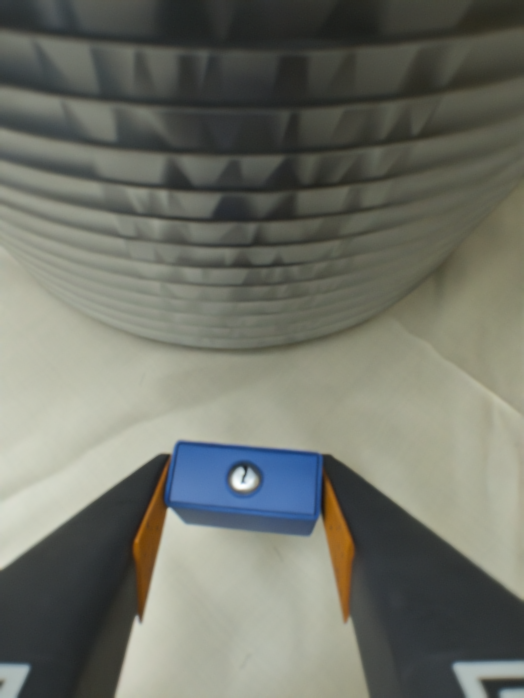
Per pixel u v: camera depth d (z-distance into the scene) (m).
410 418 0.220
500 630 0.079
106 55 0.079
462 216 0.157
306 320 0.194
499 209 0.277
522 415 0.222
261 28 0.074
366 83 0.086
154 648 0.177
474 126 0.105
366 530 0.111
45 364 0.226
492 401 0.224
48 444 0.210
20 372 0.224
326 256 0.146
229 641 0.179
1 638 0.075
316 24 0.074
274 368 0.228
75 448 0.209
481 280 0.254
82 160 0.105
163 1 0.070
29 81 0.087
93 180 0.111
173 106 0.087
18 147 0.106
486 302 0.248
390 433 0.216
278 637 0.180
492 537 0.198
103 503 0.122
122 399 0.220
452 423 0.219
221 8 0.071
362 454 0.212
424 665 0.073
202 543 0.194
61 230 0.140
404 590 0.089
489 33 0.080
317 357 0.231
